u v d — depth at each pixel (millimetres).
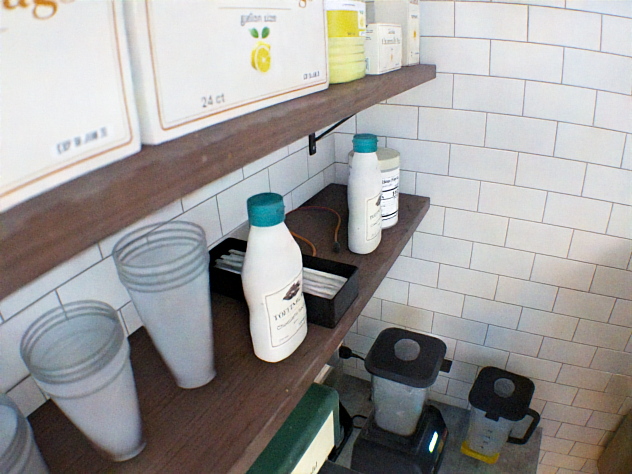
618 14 602
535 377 1028
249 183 746
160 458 363
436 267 1043
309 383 486
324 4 424
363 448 923
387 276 1129
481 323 1045
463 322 1071
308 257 623
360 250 711
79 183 203
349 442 1121
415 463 868
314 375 495
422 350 856
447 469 1004
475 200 920
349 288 565
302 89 417
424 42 824
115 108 228
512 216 891
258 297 444
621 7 593
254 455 391
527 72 748
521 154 826
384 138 965
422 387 779
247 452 377
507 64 761
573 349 939
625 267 794
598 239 807
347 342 1311
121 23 216
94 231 197
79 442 371
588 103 709
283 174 845
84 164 216
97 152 223
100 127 221
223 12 291
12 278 157
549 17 677
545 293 923
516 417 870
